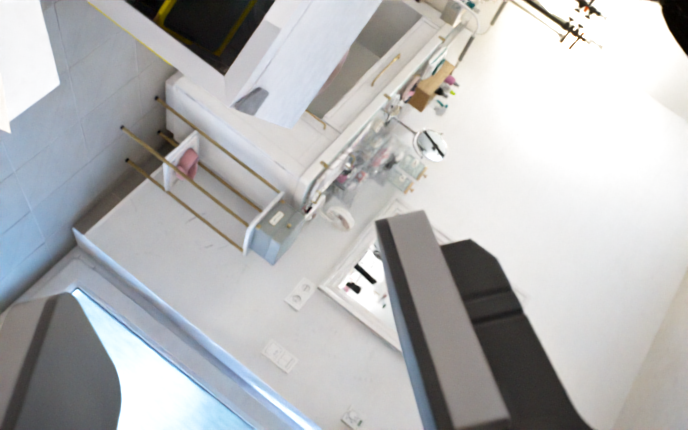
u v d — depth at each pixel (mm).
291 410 2939
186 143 2836
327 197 3221
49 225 2818
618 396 3220
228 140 2862
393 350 3075
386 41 3552
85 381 90
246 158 2878
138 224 3073
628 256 3595
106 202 3075
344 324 3078
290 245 2935
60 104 2326
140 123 2919
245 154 2859
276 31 1178
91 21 2175
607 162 3853
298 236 3222
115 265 3016
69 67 2236
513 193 3611
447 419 61
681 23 3035
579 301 3405
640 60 4038
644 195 3805
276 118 1481
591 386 3212
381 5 3397
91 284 3077
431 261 79
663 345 3250
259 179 2824
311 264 3173
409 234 84
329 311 3090
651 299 3506
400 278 78
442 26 3276
